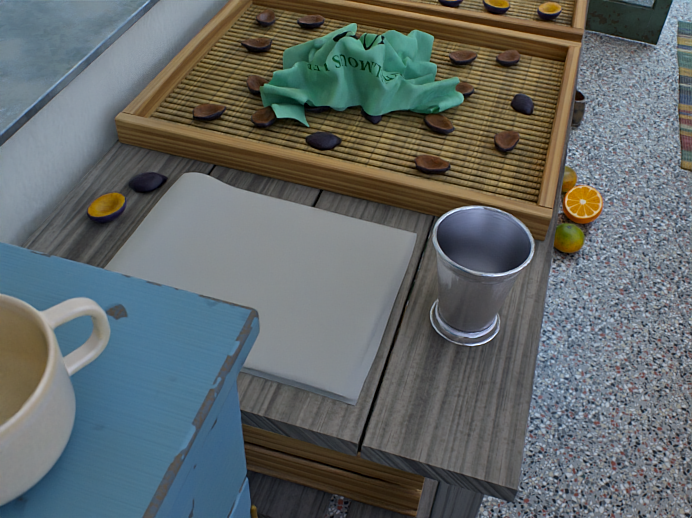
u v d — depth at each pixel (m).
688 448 1.445
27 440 0.300
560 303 1.708
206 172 0.865
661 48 2.593
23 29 0.806
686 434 1.468
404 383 0.660
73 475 0.338
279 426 0.634
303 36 1.083
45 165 0.811
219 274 0.742
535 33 1.086
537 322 0.717
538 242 0.799
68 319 0.332
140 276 0.727
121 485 0.336
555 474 1.394
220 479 0.462
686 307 1.713
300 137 0.907
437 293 0.740
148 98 0.909
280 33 1.091
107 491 0.333
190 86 0.974
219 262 0.754
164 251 0.755
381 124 0.929
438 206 0.811
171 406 0.367
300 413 0.634
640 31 2.573
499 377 0.668
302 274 0.747
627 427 1.474
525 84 1.012
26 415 0.293
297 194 0.842
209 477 0.438
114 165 0.868
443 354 0.685
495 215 0.670
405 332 0.702
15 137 0.751
